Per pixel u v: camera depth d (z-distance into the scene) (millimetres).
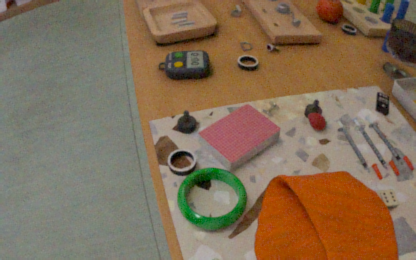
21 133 1386
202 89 490
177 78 496
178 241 346
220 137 408
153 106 462
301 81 520
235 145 402
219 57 544
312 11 697
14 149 1325
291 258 331
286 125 454
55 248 1074
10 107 1495
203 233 352
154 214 1195
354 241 345
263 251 333
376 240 350
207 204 373
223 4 679
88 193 1223
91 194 1221
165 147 417
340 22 678
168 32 535
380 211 367
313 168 414
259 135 414
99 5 2226
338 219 350
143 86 488
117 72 1674
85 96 1551
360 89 523
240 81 507
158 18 597
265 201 371
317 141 442
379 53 613
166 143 421
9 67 1727
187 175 394
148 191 1250
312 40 588
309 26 595
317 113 456
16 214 1133
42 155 1315
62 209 1170
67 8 2229
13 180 1225
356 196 361
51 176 1254
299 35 571
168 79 500
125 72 1675
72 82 1618
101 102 1527
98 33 1938
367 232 354
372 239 350
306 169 412
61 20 2092
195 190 383
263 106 474
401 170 425
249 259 339
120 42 1862
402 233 366
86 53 1790
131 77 1649
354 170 417
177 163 404
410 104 485
